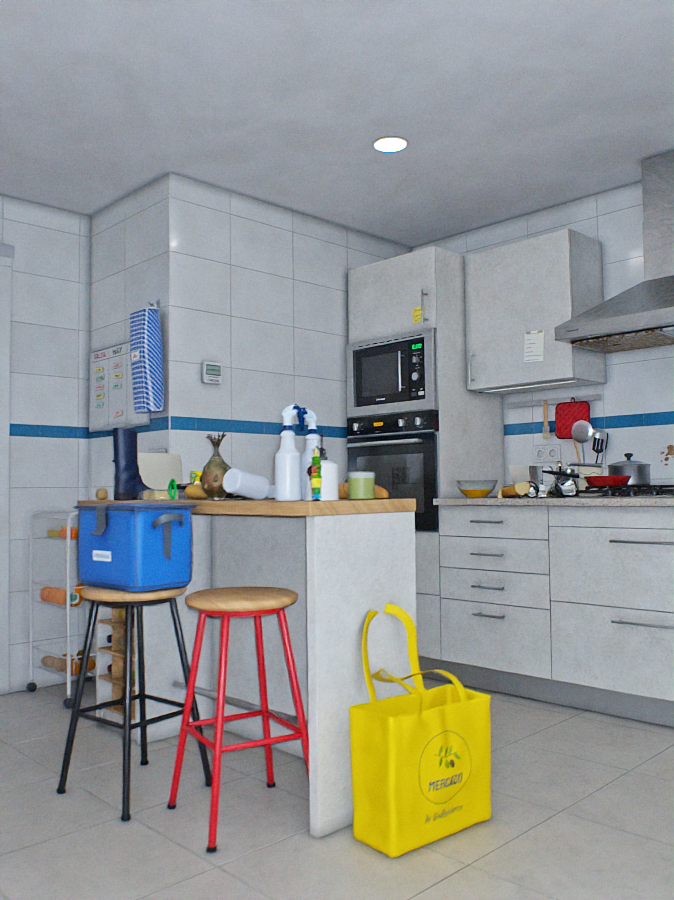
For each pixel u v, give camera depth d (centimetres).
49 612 384.8
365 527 229.5
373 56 259.9
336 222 424.5
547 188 378.5
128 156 335.6
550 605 336.0
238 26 241.5
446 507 377.0
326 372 417.6
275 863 197.4
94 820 224.2
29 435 381.7
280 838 211.8
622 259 376.0
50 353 391.0
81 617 396.4
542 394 406.1
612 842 205.6
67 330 397.8
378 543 233.1
